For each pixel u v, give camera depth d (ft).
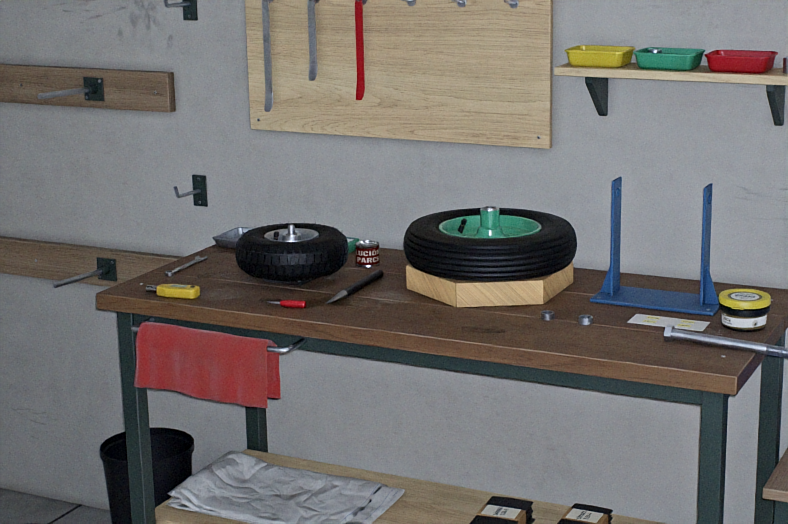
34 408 13.644
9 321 13.526
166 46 12.032
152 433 12.661
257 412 12.200
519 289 9.899
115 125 12.454
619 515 10.894
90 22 12.316
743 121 10.063
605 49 10.307
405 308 9.911
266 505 11.135
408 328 9.471
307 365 12.158
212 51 11.845
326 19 11.243
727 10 9.933
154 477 11.978
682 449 10.840
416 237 10.085
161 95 12.054
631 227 10.607
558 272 10.148
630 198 10.558
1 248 13.230
